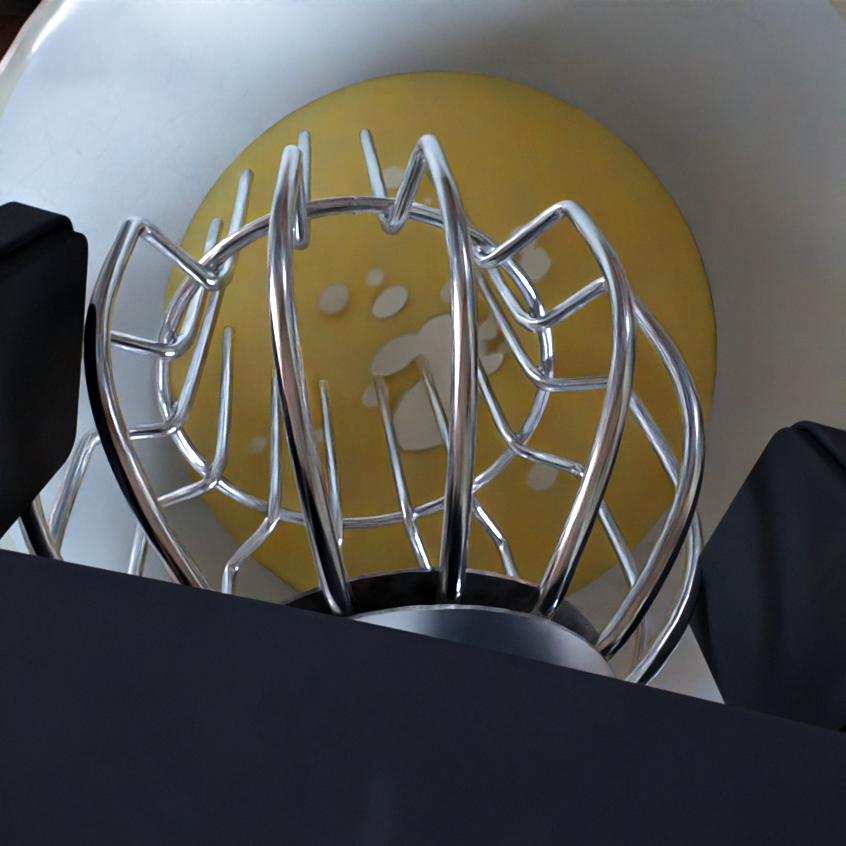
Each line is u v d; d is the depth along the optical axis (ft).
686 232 0.664
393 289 0.659
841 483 0.253
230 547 0.647
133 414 0.618
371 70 0.651
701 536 0.338
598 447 0.241
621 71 0.614
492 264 0.378
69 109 0.509
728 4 0.525
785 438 0.289
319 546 0.215
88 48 0.495
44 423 0.265
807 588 0.257
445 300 0.660
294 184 0.281
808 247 0.571
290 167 0.291
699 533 0.339
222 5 0.544
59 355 0.262
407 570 0.228
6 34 0.771
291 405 0.218
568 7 0.585
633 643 0.583
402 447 0.660
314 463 0.216
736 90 0.564
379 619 0.217
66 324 0.262
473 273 0.242
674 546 0.265
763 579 0.281
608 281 0.288
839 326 0.555
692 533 0.339
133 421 0.616
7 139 0.474
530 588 0.240
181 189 0.632
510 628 0.228
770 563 0.279
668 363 0.327
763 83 0.546
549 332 0.426
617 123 0.654
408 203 0.350
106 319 0.267
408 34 0.625
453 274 0.241
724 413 0.651
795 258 0.583
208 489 0.449
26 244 0.232
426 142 0.319
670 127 0.625
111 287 0.282
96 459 0.566
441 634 0.224
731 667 0.287
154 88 0.557
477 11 0.605
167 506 0.450
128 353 0.621
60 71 0.487
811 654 0.247
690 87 0.589
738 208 0.616
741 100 0.566
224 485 0.467
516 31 0.617
